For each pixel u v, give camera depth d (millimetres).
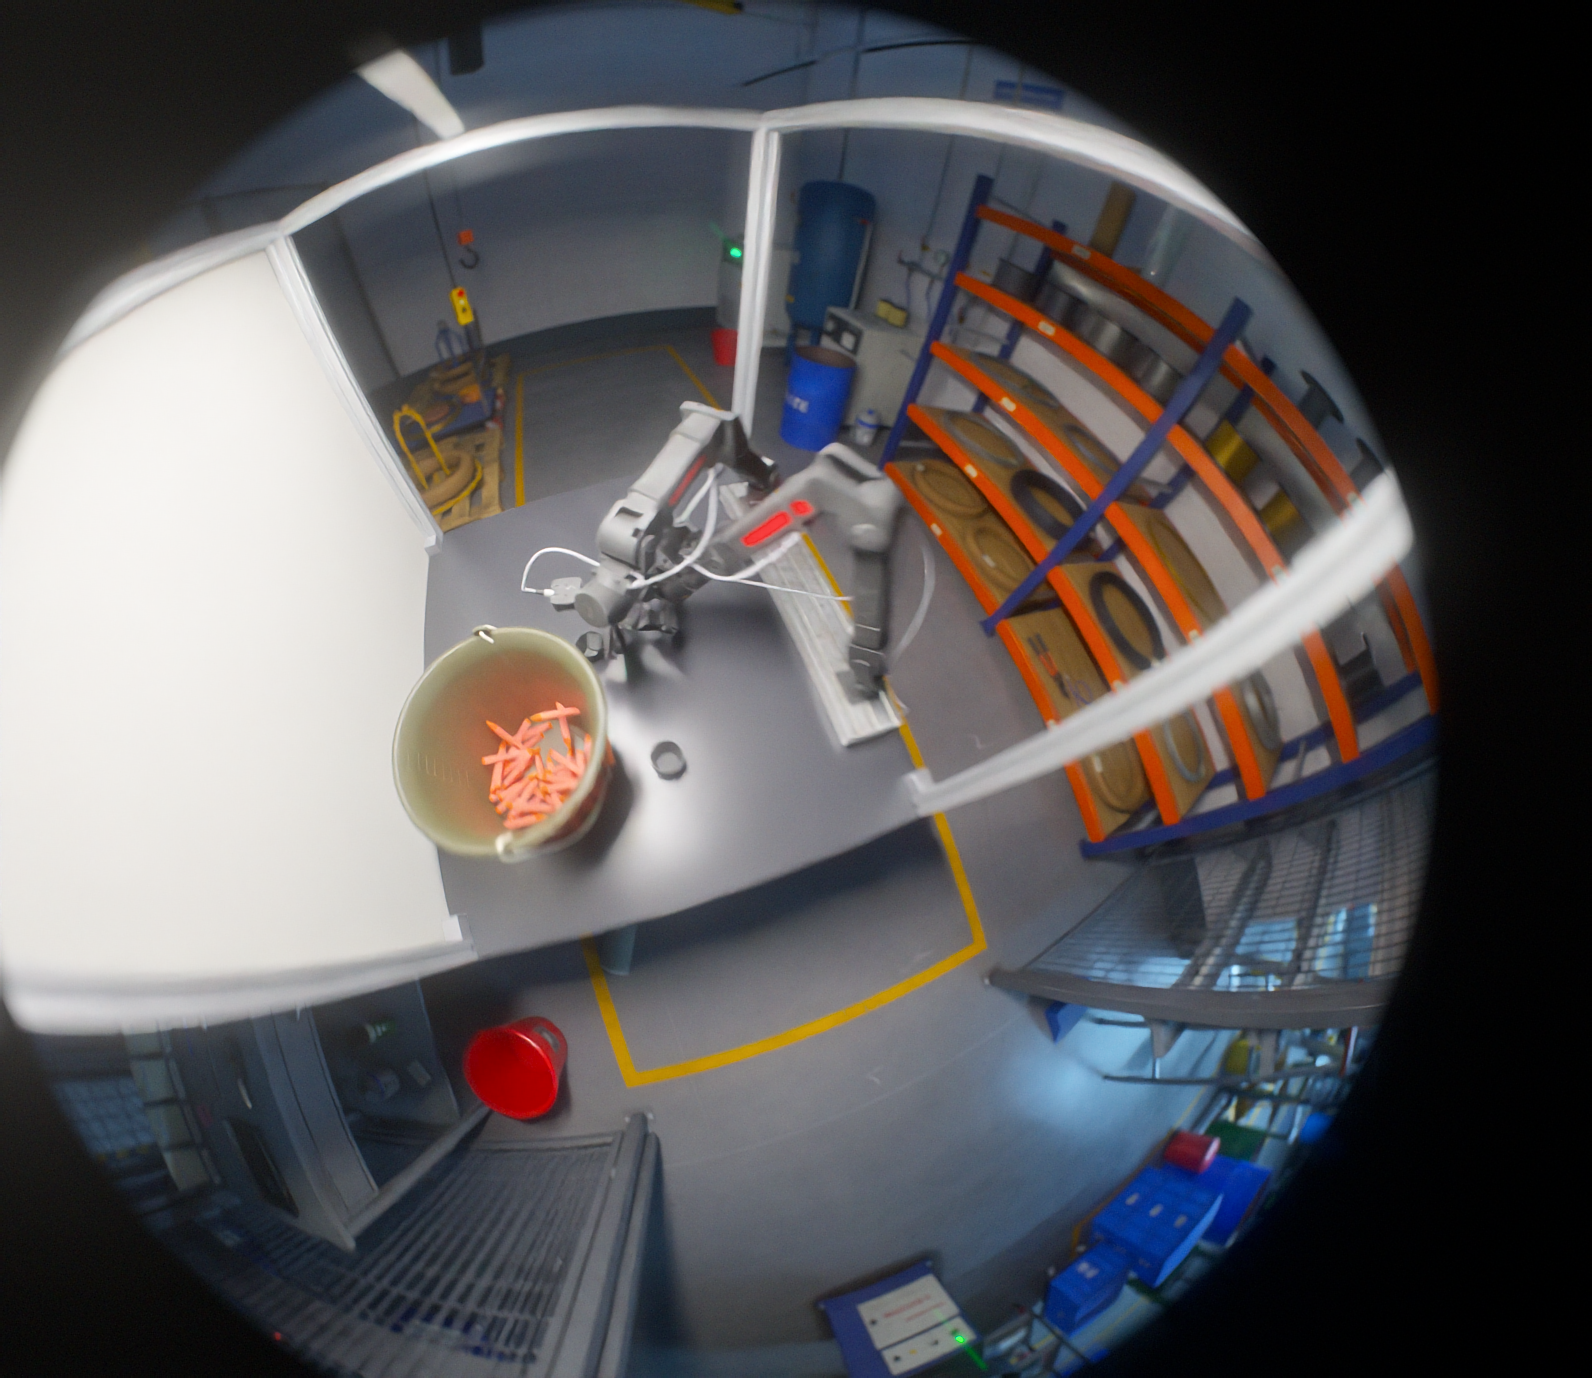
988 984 1215
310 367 359
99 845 86
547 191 1390
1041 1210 705
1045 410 1088
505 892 645
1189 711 1038
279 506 356
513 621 834
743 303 605
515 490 2078
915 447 2346
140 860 126
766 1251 817
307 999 239
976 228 650
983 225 826
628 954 1231
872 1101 1081
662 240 2113
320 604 462
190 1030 321
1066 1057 1052
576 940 1300
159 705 174
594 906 644
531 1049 1146
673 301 2763
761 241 457
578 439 2260
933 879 1376
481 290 2092
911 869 1392
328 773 430
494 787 668
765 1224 880
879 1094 1090
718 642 818
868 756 739
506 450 2248
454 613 845
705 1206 922
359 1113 796
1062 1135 887
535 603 850
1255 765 537
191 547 206
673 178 1506
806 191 1165
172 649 192
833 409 1937
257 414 268
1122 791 1346
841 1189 934
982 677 1682
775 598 848
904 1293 543
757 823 696
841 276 1696
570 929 629
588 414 2386
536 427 2344
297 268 190
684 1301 683
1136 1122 794
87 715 88
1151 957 1164
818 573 837
